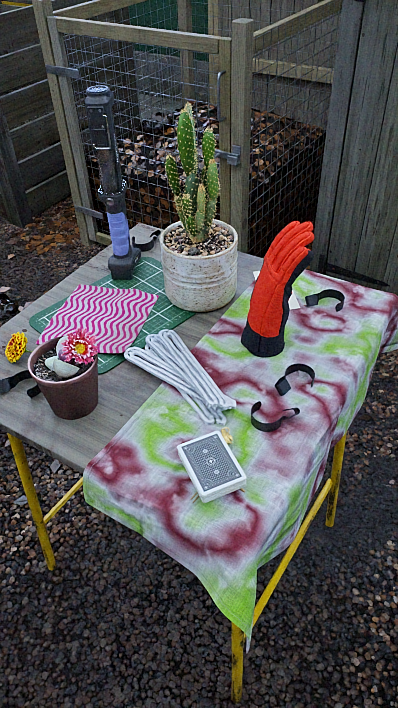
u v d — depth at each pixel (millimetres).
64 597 1366
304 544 1448
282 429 797
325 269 2050
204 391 838
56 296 1060
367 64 1557
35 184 2844
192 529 686
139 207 2348
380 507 1522
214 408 822
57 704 1194
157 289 1061
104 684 1218
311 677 1215
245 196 1954
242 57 1634
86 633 1298
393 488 1565
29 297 2306
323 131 2525
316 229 1972
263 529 679
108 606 1349
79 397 790
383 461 1634
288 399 840
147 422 816
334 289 1013
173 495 720
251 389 859
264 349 897
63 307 1026
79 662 1254
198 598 1357
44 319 1003
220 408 816
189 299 980
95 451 780
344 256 1973
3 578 1410
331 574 1386
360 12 1490
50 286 2358
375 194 1771
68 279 1101
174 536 701
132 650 1269
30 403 853
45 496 1584
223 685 1210
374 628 1287
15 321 1006
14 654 1270
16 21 2341
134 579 1397
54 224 2750
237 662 1050
